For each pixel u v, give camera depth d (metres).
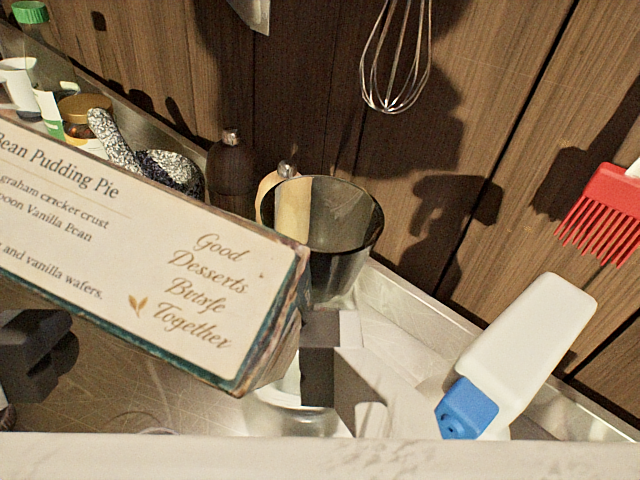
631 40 0.254
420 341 0.468
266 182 0.365
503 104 0.321
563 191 0.322
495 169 0.364
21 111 0.723
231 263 0.087
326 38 0.400
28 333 0.096
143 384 0.397
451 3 0.311
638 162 0.236
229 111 0.560
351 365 0.083
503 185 0.352
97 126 0.473
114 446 0.056
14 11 0.528
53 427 0.360
